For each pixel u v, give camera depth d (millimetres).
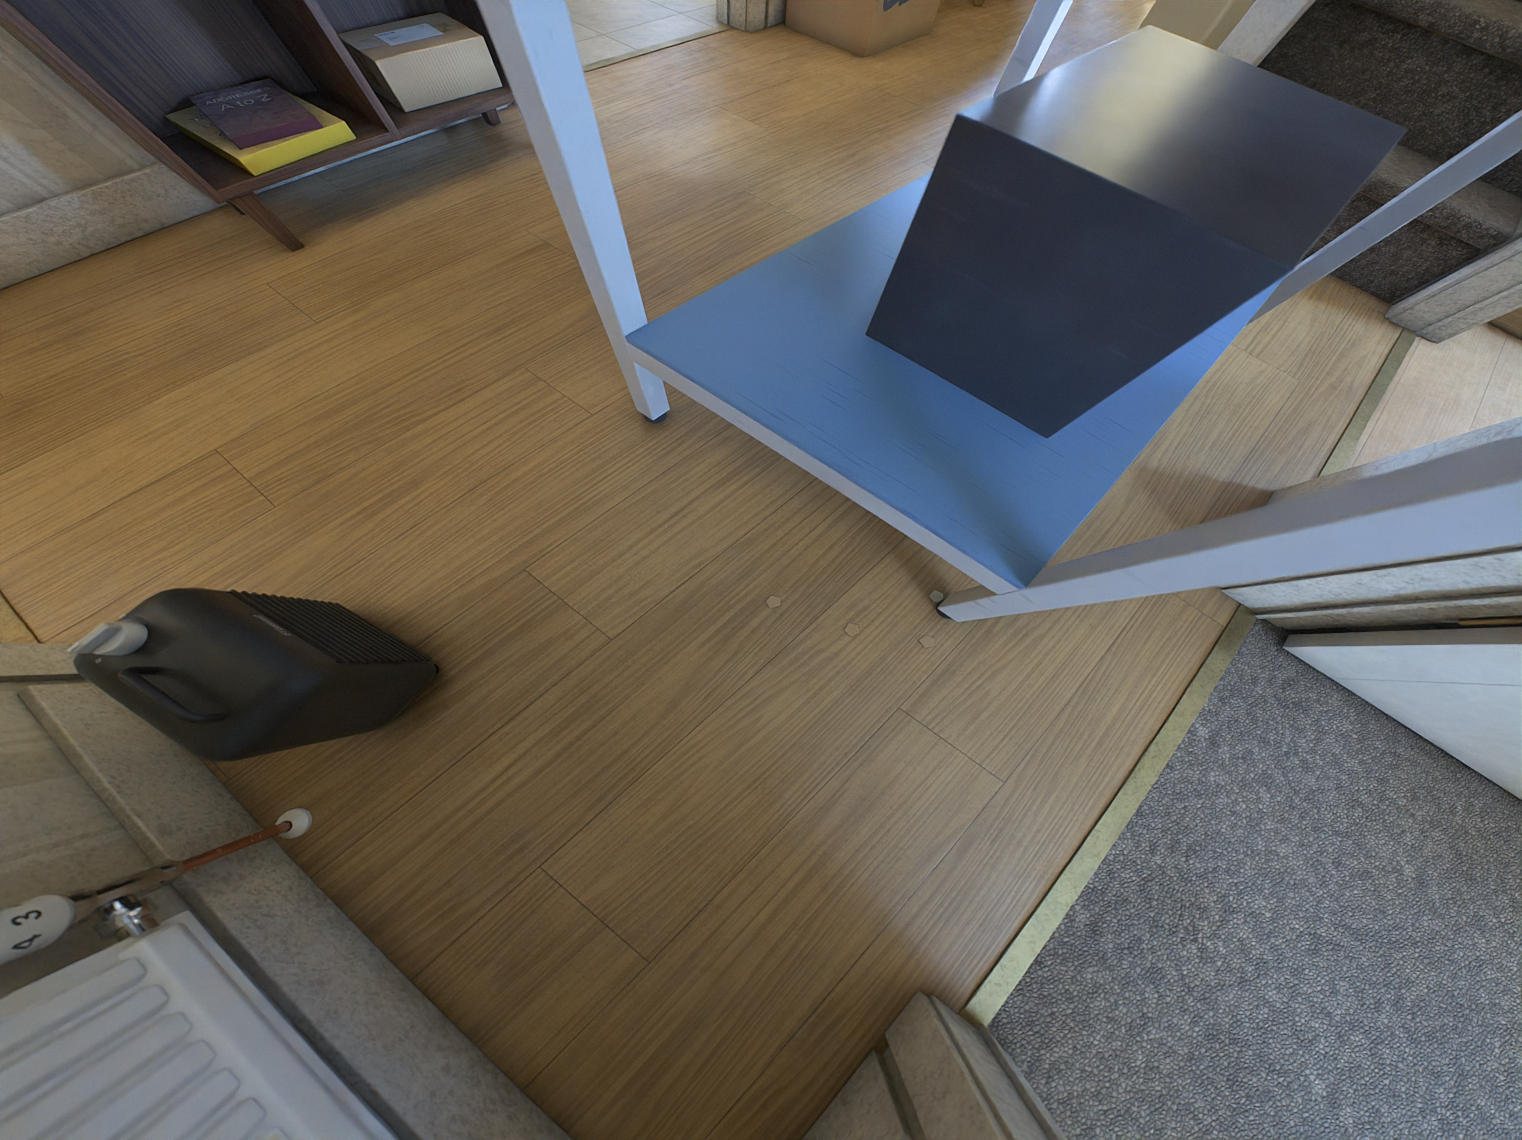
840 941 508
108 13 627
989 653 649
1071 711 627
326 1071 337
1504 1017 518
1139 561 318
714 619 640
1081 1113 461
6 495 627
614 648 615
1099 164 301
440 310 812
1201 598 707
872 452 491
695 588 654
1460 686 536
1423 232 924
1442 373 963
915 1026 460
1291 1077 484
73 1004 279
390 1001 434
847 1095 445
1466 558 456
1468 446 551
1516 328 1028
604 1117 435
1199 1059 486
